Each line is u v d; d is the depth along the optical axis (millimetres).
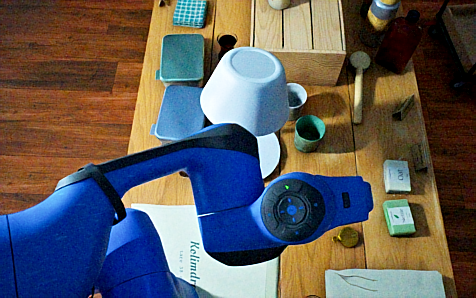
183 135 1103
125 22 2387
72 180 437
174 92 1165
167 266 667
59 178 1947
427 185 1105
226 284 986
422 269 1006
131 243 639
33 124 2077
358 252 1024
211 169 515
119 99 2148
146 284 616
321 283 990
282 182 464
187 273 997
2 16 2401
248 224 480
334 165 1130
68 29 2360
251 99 812
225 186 510
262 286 984
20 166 1973
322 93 1236
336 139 1166
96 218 424
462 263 1781
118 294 610
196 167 522
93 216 423
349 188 586
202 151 513
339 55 1122
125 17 2404
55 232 397
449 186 1942
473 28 2191
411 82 1257
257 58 855
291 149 1151
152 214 1062
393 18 1215
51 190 1919
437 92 2182
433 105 2145
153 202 1079
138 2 2459
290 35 1144
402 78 1263
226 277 994
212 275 995
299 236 454
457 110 2132
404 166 1099
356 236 1029
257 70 828
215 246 509
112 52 2287
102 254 427
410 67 1282
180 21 1331
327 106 1216
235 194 509
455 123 2097
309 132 1173
